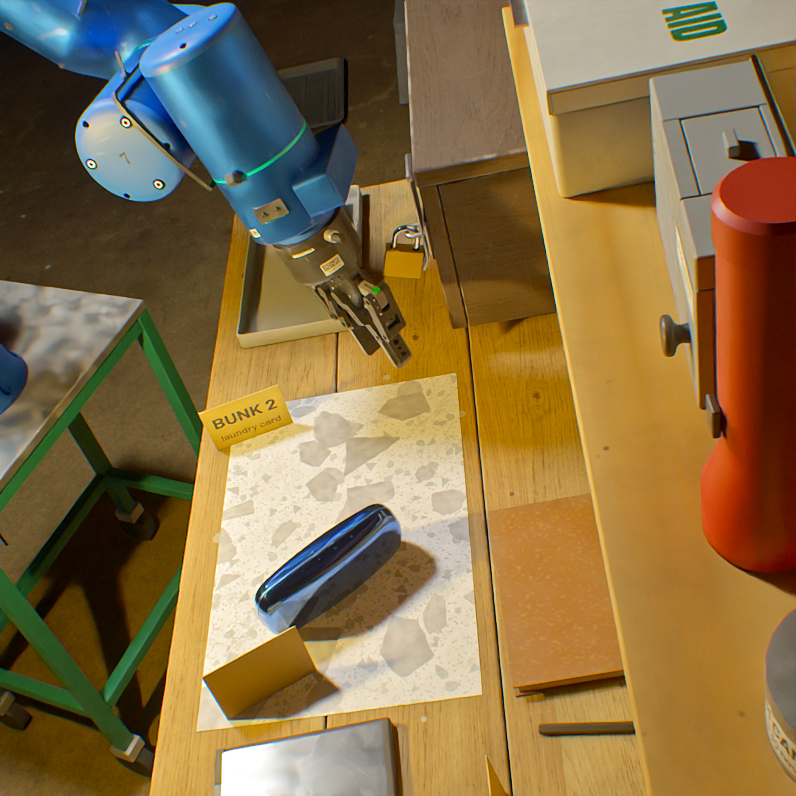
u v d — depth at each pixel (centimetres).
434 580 102.8
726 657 46.3
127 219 302.6
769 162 38.8
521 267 114.7
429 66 119.3
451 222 110.5
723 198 37.9
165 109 95.6
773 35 64.2
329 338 130.4
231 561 109.6
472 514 107.4
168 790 93.6
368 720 94.2
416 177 106.4
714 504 47.8
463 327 120.4
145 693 193.1
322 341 130.3
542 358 120.4
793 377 41.2
